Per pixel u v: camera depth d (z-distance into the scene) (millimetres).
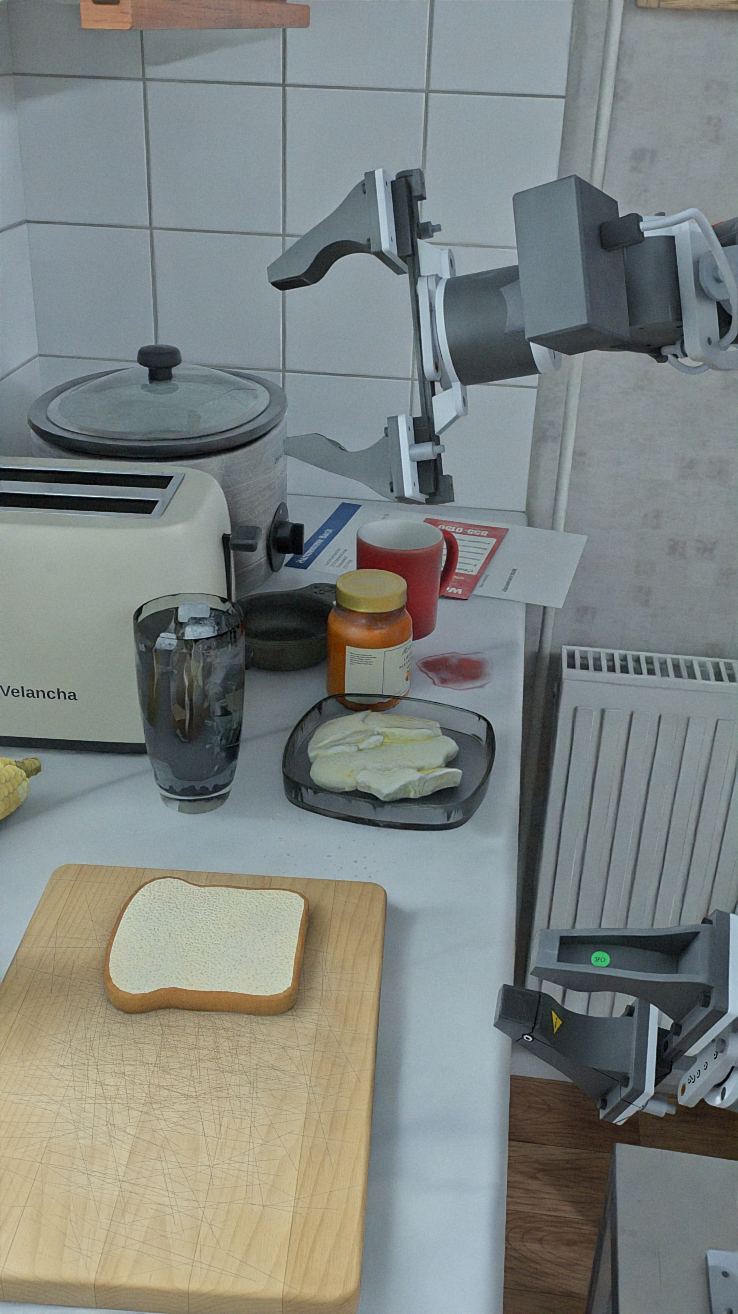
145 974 705
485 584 1287
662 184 1309
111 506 946
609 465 1454
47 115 1350
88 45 1312
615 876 1593
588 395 1420
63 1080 650
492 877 849
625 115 1283
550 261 538
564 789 1547
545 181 1315
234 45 1294
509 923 810
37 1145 612
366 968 734
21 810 901
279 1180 598
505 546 1383
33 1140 615
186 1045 675
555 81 1271
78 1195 587
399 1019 725
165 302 1426
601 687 1476
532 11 1245
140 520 903
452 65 1276
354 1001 709
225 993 693
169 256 1402
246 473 1155
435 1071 690
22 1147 611
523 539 1404
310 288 1398
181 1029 685
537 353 620
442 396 651
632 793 1533
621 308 560
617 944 526
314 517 1448
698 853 1561
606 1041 577
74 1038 677
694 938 514
